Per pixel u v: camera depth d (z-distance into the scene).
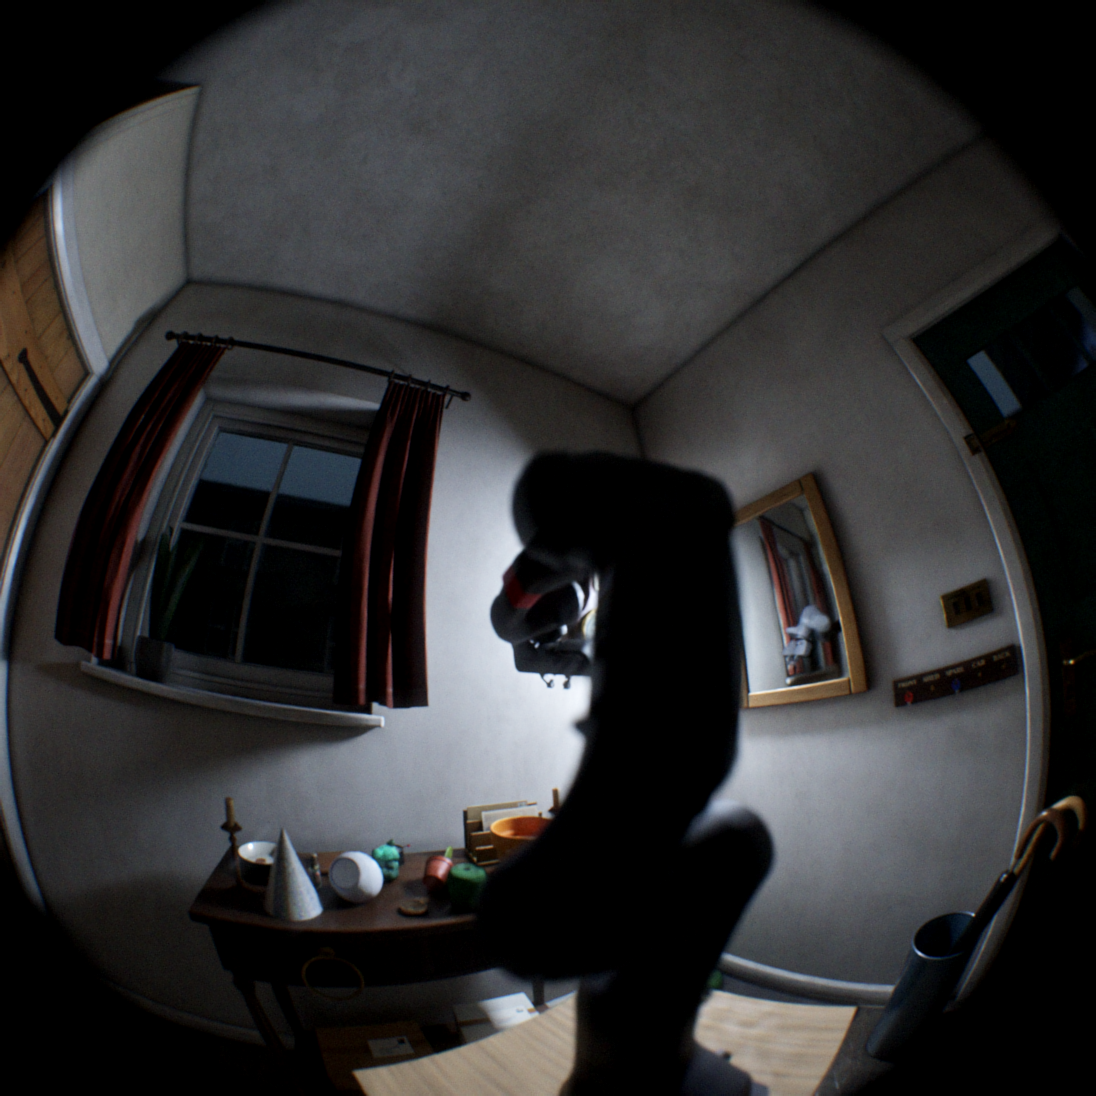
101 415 0.525
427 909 0.425
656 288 1.167
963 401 0.496
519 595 0.539
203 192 0.459
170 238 0.506
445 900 0.464
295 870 0.358
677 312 1.265
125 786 0.360
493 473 1.220
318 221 0.776
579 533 0.276
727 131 0.522
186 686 0.641
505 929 0.137
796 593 0.954
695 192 0.767
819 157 0.488
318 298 1.079
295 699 0.803
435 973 0.349
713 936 0.152
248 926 0.235
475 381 1.332
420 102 0.464
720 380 1.329
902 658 0.637
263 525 0.921
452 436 1.186
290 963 0.243
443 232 0.930
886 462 0.734
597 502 0.269
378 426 0.982
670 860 0.151
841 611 0.805
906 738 0.566
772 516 1.066
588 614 1.162
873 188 0.495
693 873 0.172
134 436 0.550
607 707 0.200
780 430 1.073
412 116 0.506
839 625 0.813
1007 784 0.252
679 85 0.403
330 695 0.858
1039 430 0.282
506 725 0.944
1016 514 0.376
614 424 1.697
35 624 0.295
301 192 0.648
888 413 0.720
